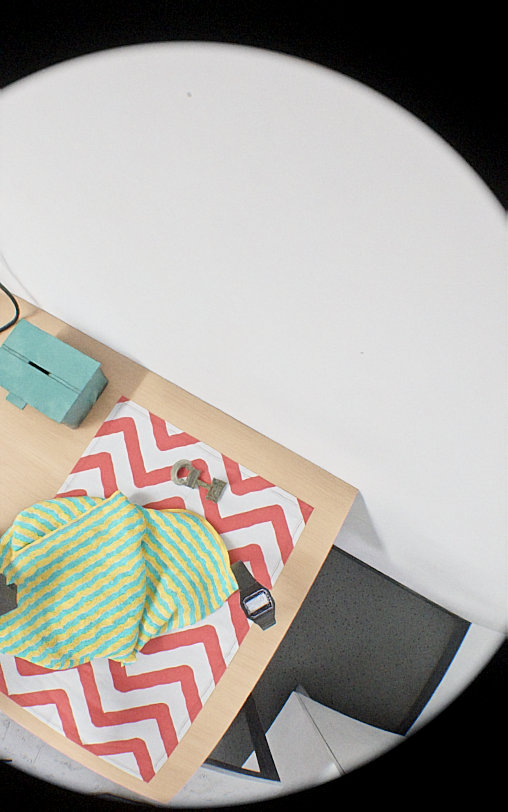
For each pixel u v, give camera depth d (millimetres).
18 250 329
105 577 366
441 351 151
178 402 454
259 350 253
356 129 89
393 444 265
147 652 385
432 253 112
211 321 253
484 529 303
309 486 427
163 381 461
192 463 435
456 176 83
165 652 385
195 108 110
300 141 103
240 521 418
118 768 352
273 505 422
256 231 153
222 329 255
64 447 442
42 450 441
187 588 374
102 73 110
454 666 1056
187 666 381
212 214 157
